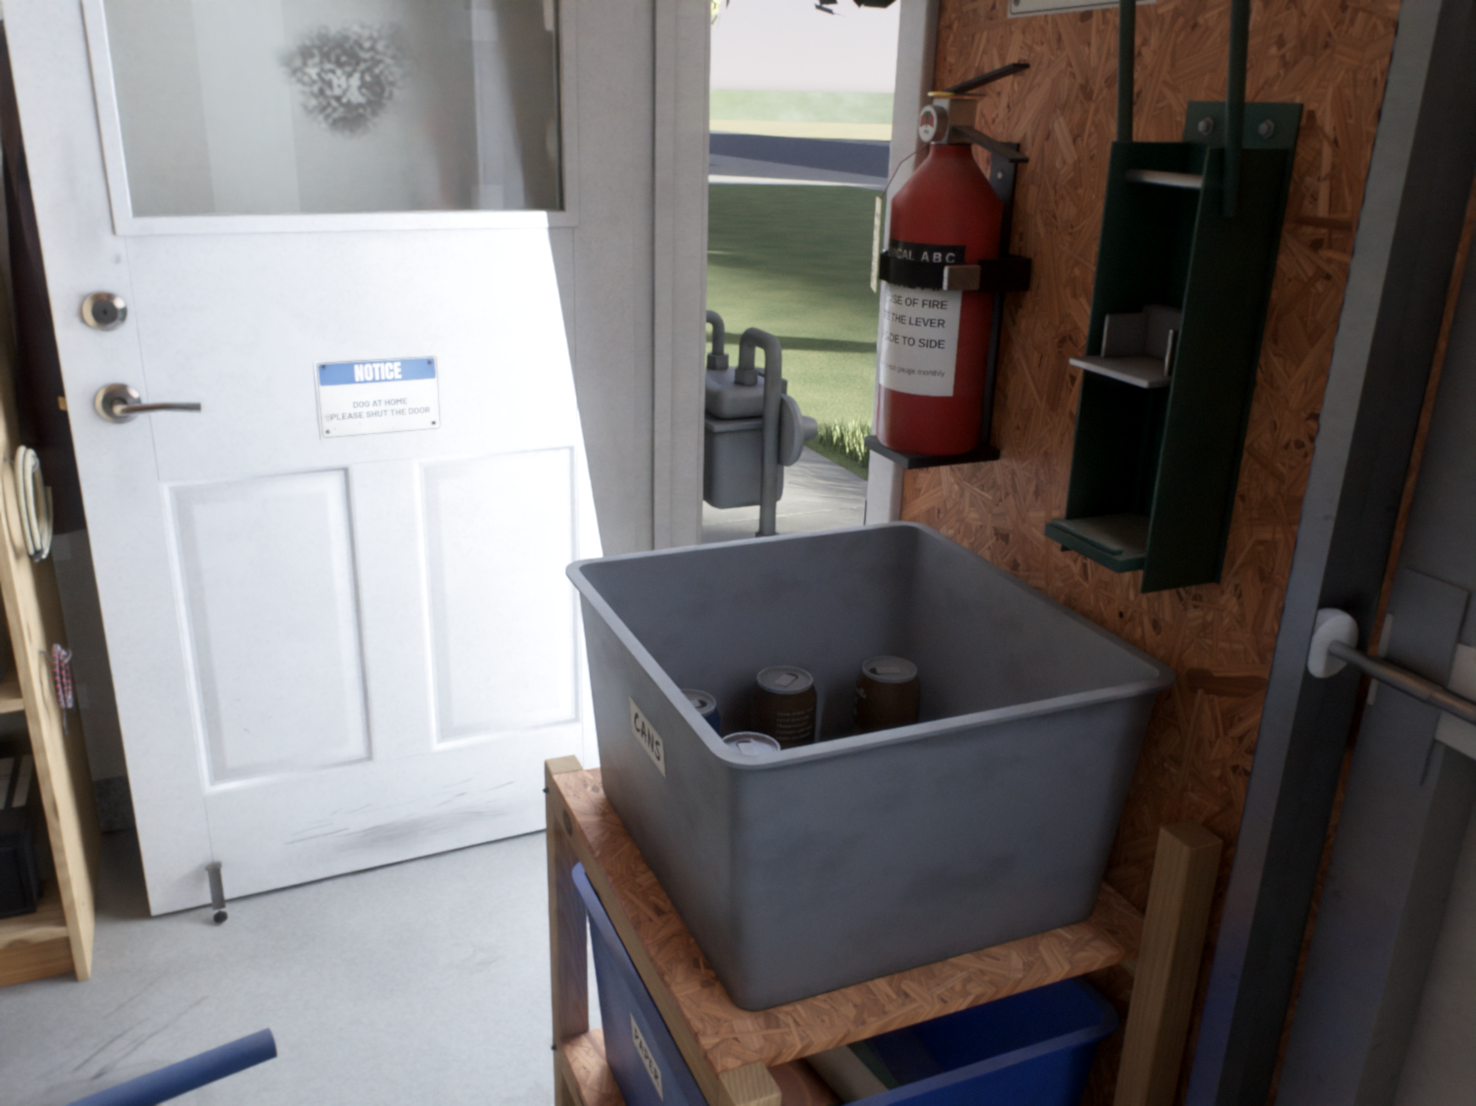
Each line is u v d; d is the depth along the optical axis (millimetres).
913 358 1176
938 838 958
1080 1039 1085
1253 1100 970
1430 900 814
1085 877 1050
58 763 2001
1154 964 1030
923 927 994
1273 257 899
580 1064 1368
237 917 2211
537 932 2193
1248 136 907
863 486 4743
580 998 1399
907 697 1237
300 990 2037
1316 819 880
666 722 988
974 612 1231
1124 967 1092
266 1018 1975
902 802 927
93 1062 1877
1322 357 873
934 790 935
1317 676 821
